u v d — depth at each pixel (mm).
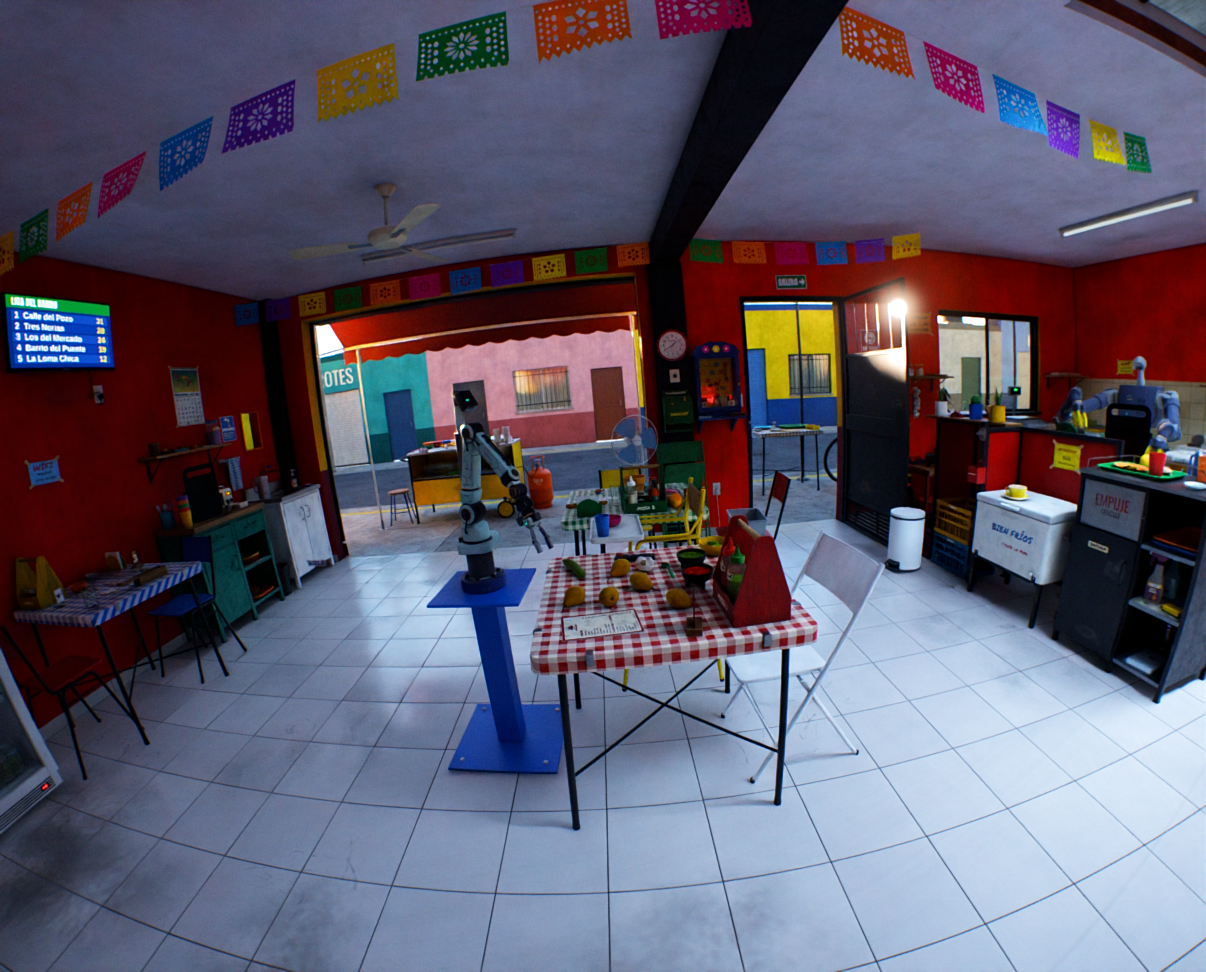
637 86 1592
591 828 1411
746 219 3294
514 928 1049
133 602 1753
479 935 1024
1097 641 1633
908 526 3038
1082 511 1765
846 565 1574
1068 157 1675
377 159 1922
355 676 2425
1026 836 1005
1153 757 1053
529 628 2926
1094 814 968
